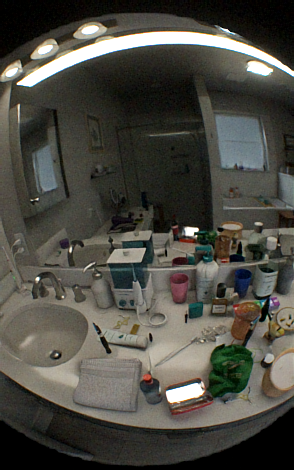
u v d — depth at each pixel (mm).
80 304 725
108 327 599
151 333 554
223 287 519
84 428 689
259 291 558
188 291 713
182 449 446
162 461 316
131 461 340
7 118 564
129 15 223
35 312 769
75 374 421
